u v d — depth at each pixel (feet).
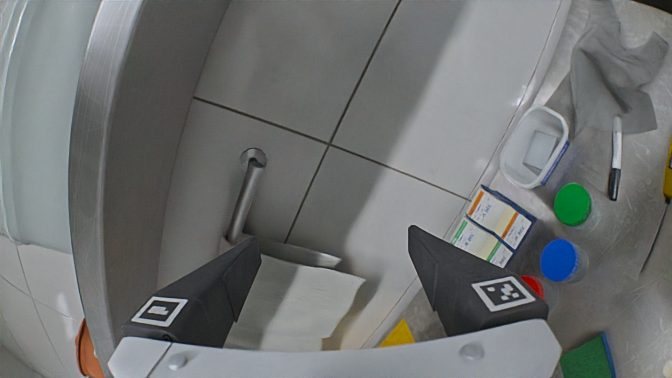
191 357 0.202
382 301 2.068
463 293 0.300
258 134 1.312
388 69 1.312
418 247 0.485
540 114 1.386
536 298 0.254
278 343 1.645
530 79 1.520
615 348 0.735
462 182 1.734
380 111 1.403
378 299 2.045
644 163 0.835
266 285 1.410
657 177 0.755
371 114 1.400
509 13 1.282
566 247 0.991
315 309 1.562
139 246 0.868
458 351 0.198
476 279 0.314
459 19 1.256
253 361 0.204
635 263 0.794
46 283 1.302
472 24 1.281
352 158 1.485
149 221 0.972
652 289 0.664
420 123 1.483
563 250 1.001
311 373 0.192
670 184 0.648
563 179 1.287
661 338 0.512
